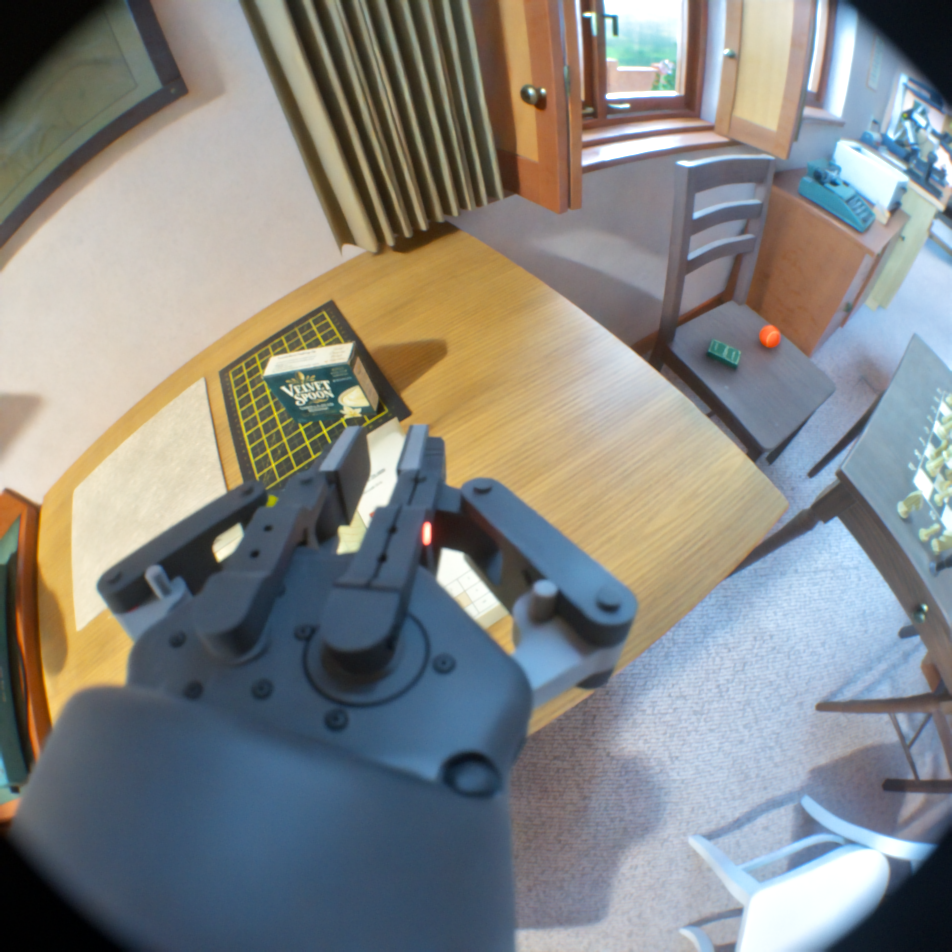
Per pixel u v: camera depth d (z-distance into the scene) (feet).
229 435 1.603
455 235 2.091
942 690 1.370
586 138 2.510
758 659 3.143
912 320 4.861
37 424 1.474
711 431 1.280
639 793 2.765
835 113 3.052
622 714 3.184
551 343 1.568
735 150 2.915
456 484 1.327
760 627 3.290
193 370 1.907
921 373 1.783
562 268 3.188
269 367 1.316
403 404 1.511
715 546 1.095
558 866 2.506
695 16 1.865
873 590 3.095
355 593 0.215
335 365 1.264
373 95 1.262
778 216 3.487
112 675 1.115
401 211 1.765
